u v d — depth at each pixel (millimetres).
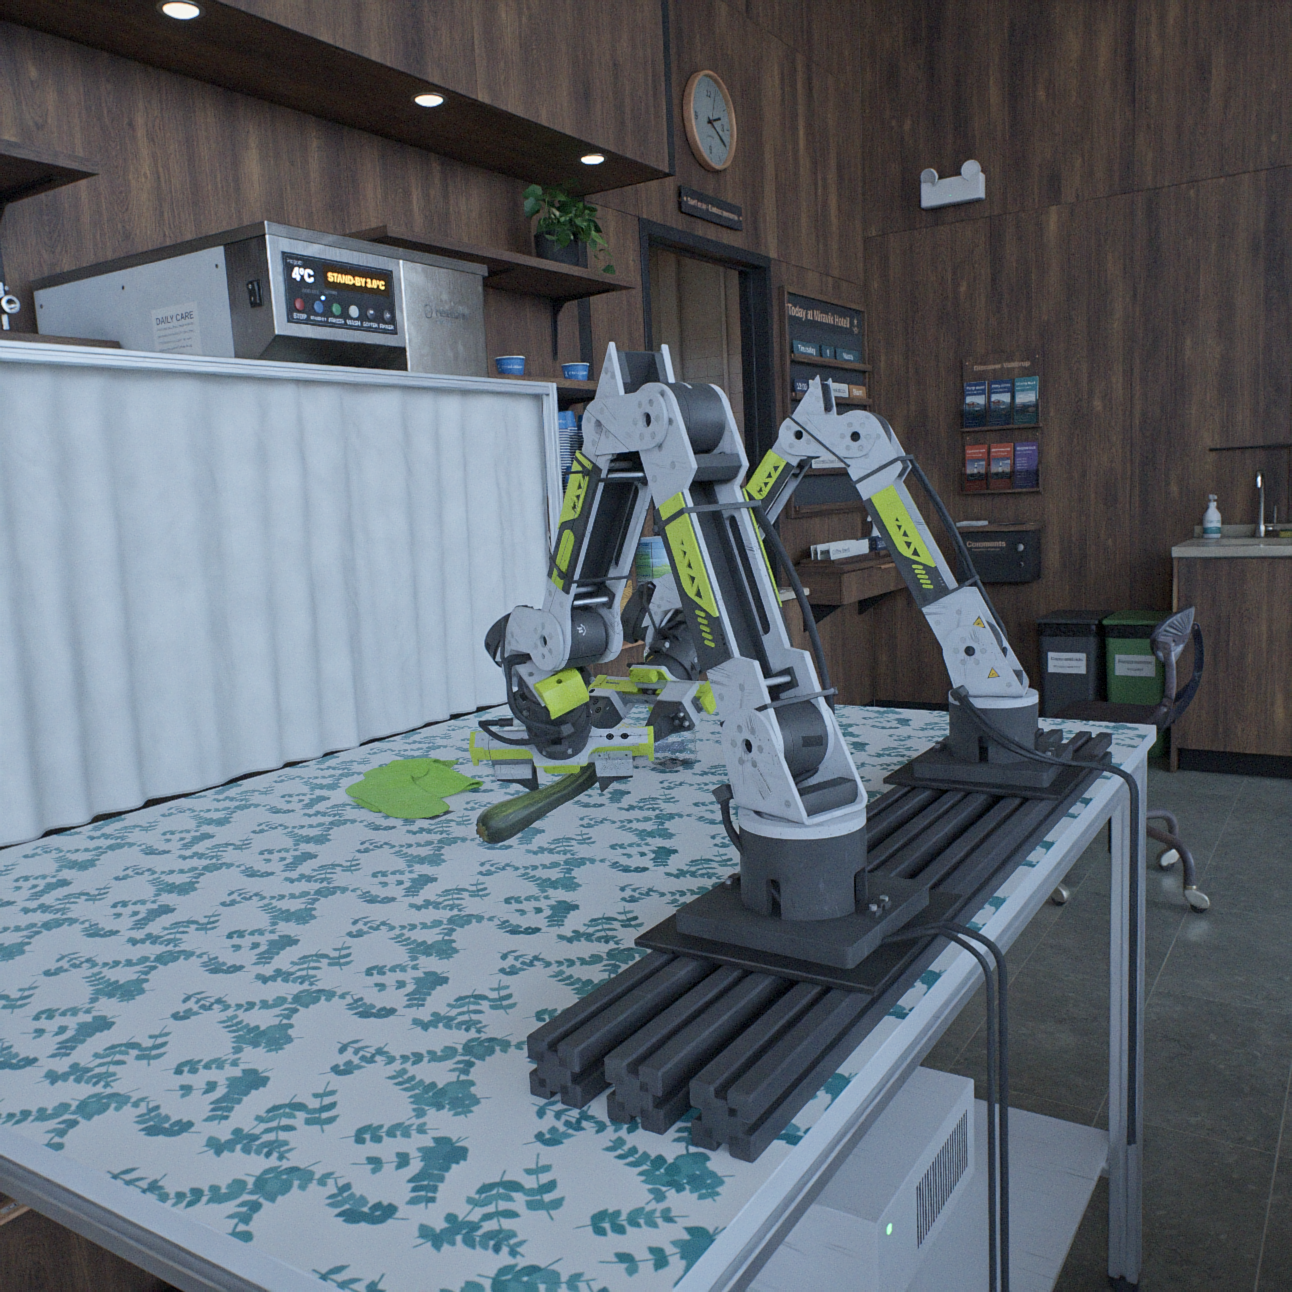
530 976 891
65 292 2105
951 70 5217
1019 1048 2465
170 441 1487
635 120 3223
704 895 875
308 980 905
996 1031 2545
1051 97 5008
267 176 2620
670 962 822
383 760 1657
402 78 2509
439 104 2677
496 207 3287
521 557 2106
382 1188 627
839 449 1250
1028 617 5388
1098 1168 1650
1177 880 3401
